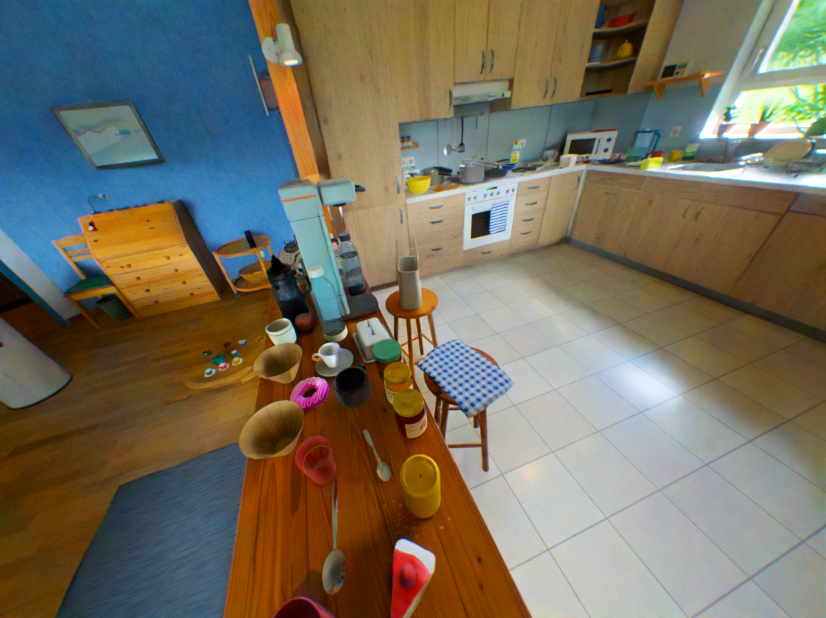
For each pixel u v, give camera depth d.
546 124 3.046
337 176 2.131
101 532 1.272
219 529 1.235
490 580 0.419
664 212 2.294
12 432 1.834
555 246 3.329
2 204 2.442
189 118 2.534
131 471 1.515
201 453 1.560
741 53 2.067
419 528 0.482
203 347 2.393
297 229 0.796
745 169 1.872
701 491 1.166
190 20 2.232
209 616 1.008
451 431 1.509
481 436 1.185
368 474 0.566
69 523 1.328
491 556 0.441
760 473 1.197
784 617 0.872
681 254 2.260
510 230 2.946
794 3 1.868
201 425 1.718
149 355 2.381
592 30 2.383
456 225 2.701
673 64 2.318
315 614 0.406
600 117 3.086
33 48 2.064
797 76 1.920
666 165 2.376
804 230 1.653
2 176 2.354
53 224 2.621
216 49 2.361
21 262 2.657
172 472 1.474
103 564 1.171
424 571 0.390
